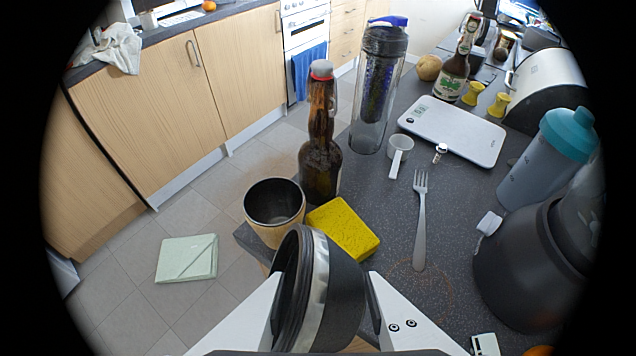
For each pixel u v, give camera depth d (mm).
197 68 1205
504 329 291
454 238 378
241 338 82
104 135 976
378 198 424
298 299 104
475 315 305
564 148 285
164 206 1472
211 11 1135
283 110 2043
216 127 1503
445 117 554
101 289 1126
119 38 865
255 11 1303
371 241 328
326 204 365
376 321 97
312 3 1627
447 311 309
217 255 1278
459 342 284
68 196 964
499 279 278
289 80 1849
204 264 1201
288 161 1743
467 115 564
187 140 1371
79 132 902
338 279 117
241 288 1186
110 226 1287
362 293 127
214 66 1281
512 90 650
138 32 966
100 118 929
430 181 452
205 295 1155
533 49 947
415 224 393
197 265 1197
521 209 297
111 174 1114
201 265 1197
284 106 2002
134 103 1027
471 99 619
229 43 1282
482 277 308
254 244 364
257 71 1551
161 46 1001
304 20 1570
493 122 583
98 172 1053
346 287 120
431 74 656
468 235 382
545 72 529
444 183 450
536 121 523
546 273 228
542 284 230
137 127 1092
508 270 265
